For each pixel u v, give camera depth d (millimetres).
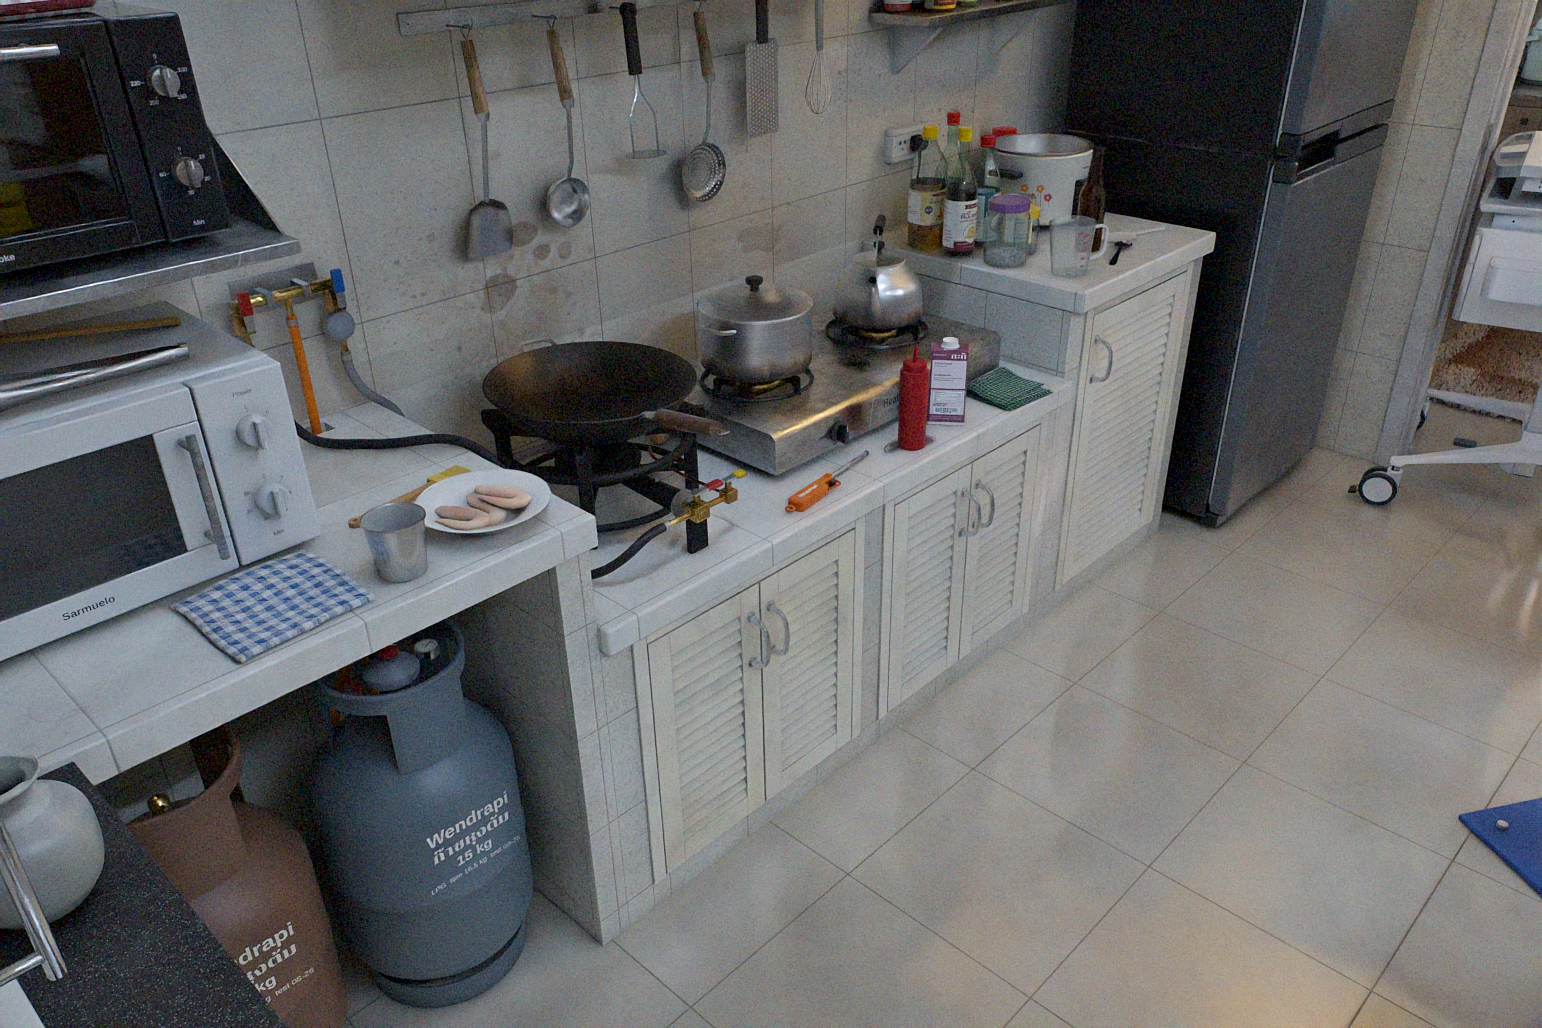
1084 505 2924
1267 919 2108
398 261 2010
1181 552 3213
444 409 2174
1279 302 3013
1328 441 3742
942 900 2155
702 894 2176
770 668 2157
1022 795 2391
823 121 2651
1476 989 1977
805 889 2183
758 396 2312
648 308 2455
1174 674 2736
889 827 2318
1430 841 2268
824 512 2096
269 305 1828
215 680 1357
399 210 1981
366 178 1922
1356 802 2362
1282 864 2221
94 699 1331
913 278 2526
